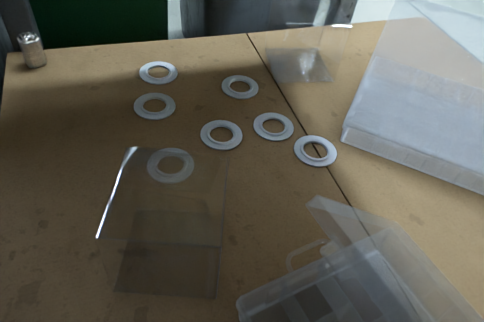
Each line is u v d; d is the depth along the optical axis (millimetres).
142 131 542
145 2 759
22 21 624
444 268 440
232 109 592
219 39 721
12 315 366
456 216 491
